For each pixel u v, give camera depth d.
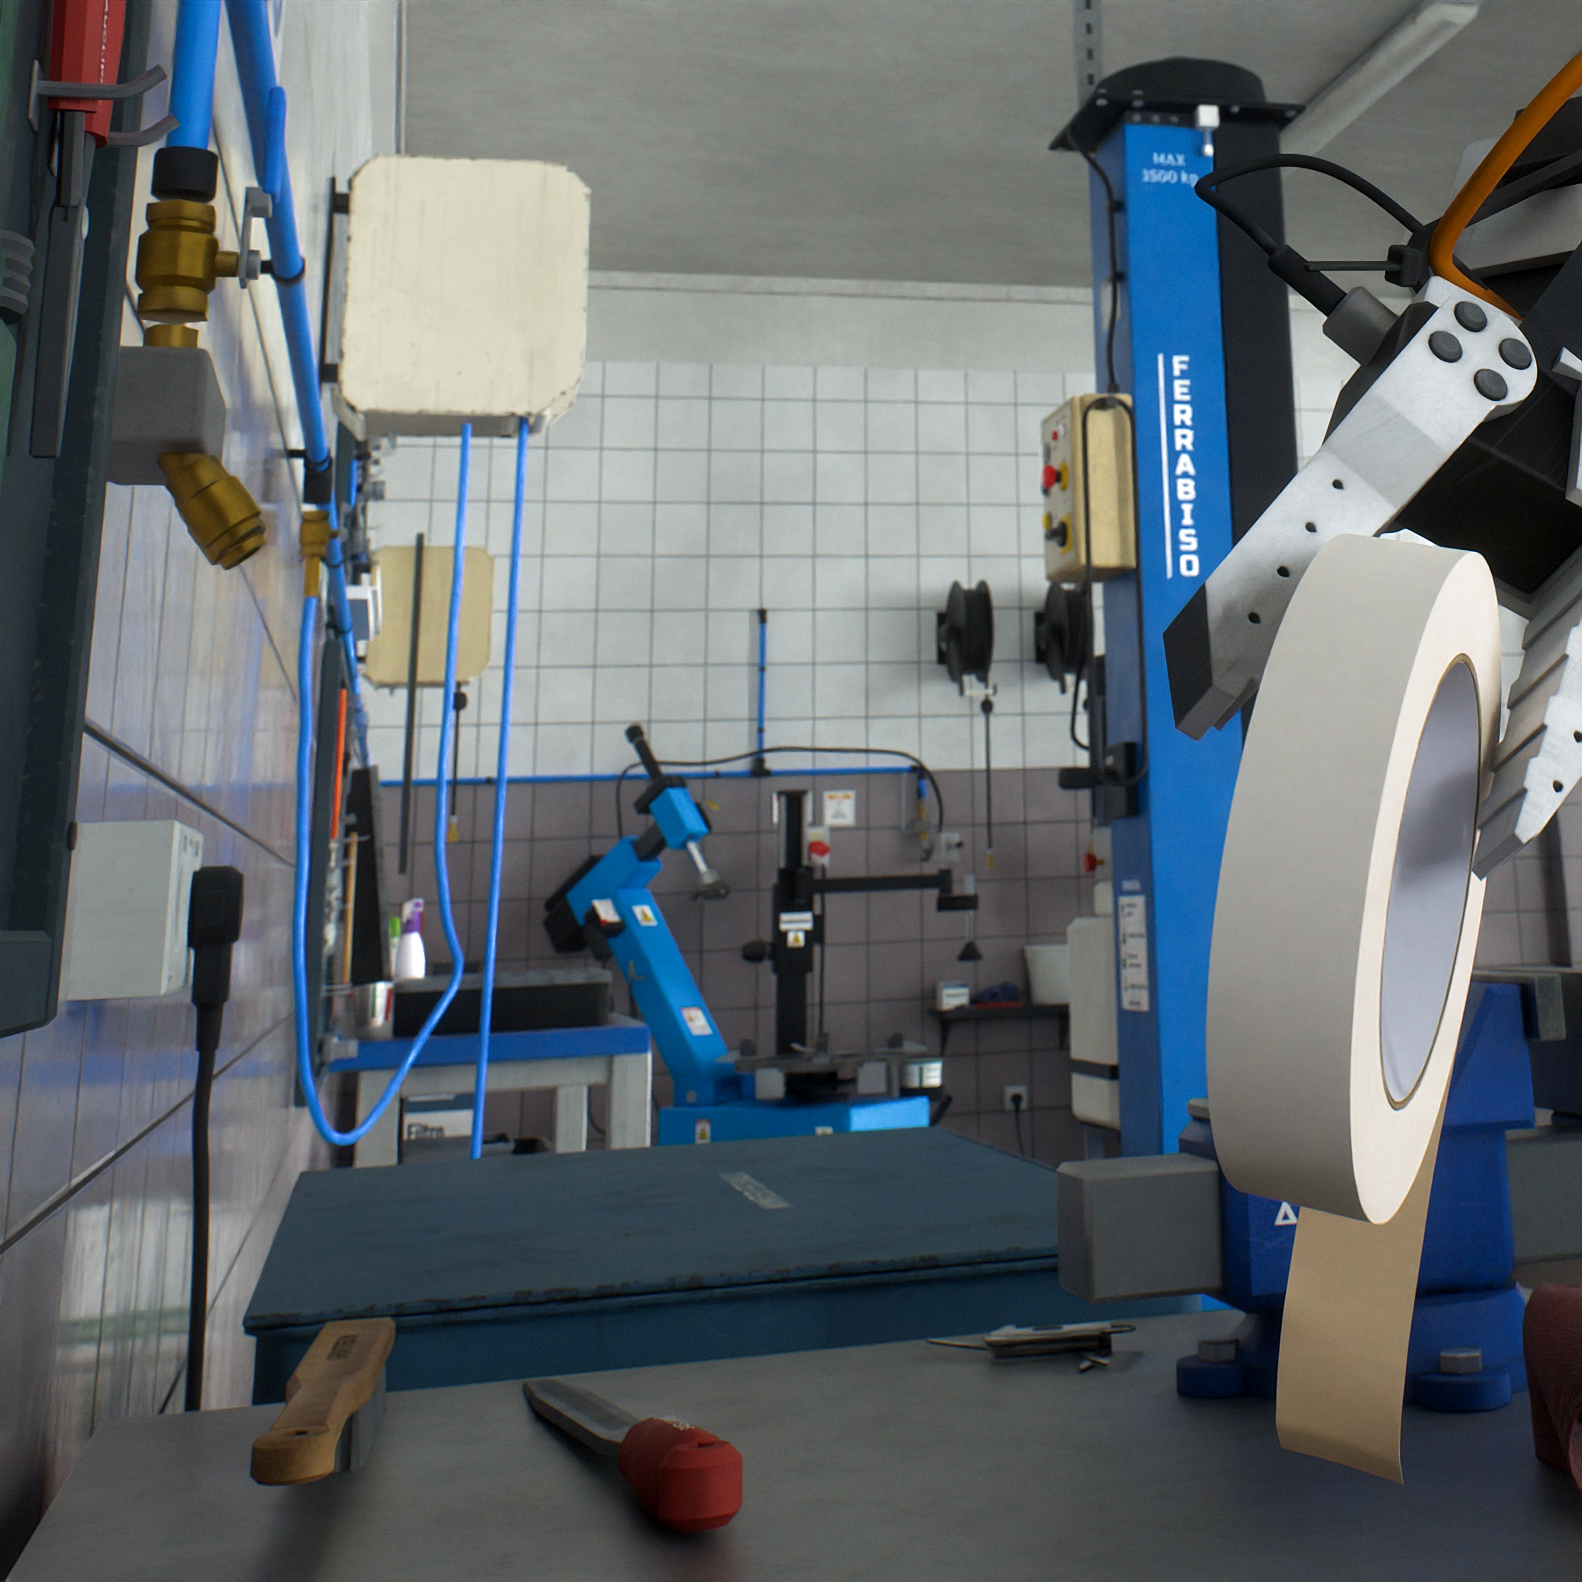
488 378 3.196
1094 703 3.846
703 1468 0.822
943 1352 1.150
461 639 6.322
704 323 9.134
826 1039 7.298
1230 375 4.137
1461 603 0.355
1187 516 4.016
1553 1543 0.771
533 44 6.689
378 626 4.714
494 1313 1.210
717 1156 1.863
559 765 8.505
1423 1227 0.373
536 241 3.271
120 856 1.068
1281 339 4.186
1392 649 0.328
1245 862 0.315
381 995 5.422
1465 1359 0.983
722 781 8.655
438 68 6.843
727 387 9.098
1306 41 6.936
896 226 8.626
